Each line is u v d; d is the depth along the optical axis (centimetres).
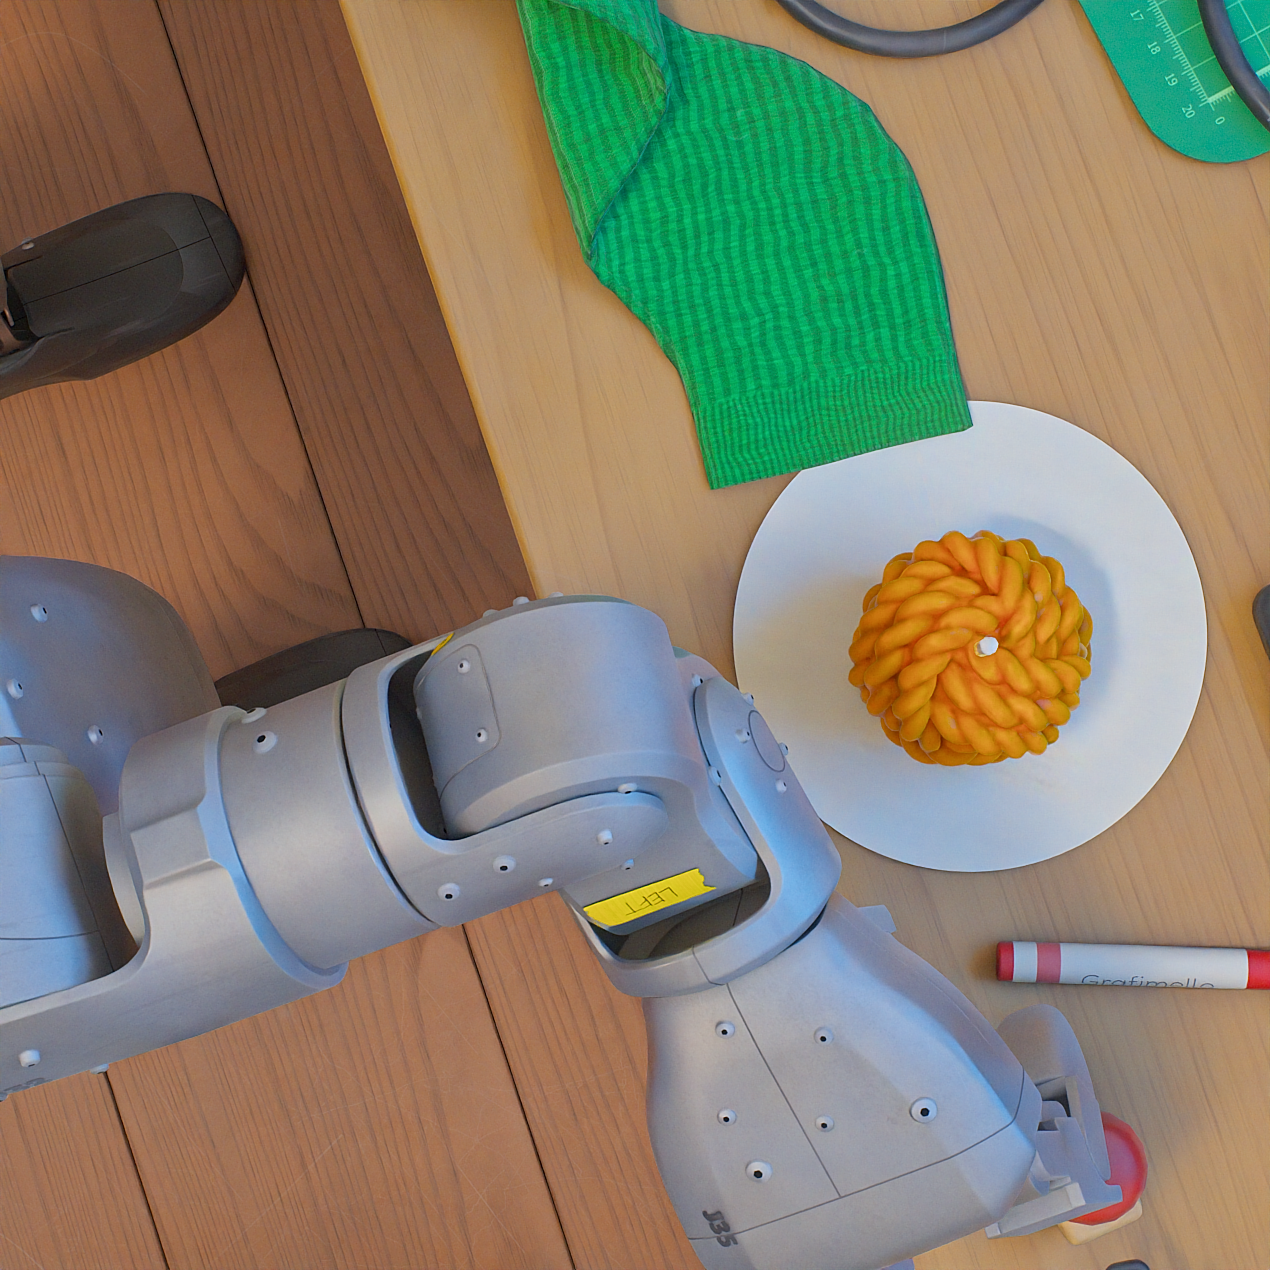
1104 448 91.9
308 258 166.8
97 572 106.8
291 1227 165.1
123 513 166.3
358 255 166.8
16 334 160.6
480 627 70.1
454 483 166.4
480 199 92.4
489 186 92.4
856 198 92.0
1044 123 92.4
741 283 91.9
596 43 91.5
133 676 104.1
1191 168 92.4
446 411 166.5
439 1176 165.2
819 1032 75.0
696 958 74.0
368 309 166.7
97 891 72.8
